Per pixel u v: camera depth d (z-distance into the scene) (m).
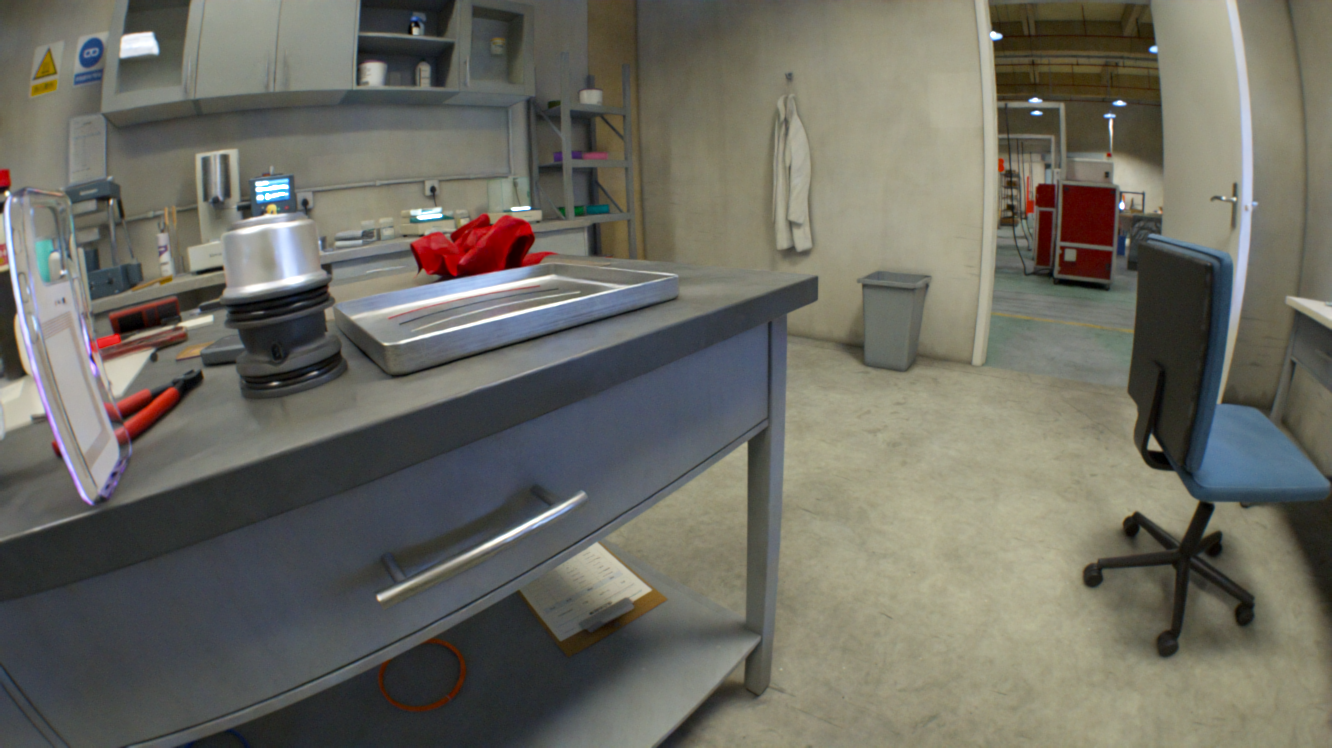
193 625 0.138
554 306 0.382
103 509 0.094
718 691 0.799
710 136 3.382
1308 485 0.429
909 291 2.377
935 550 1.164
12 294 0.163
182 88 1.154
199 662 0.133
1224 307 0.536
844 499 1.456
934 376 2.416
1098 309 3.560
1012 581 0.986
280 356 0.249
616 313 0.438
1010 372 2.374
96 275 0.885
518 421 0.297
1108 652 0.673
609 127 3.555
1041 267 5.281
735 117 3.220
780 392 0.639
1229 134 0.965
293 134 1.853
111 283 0.948
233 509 0.155
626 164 3.180
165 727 0.091
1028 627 0.827
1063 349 2.651
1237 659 0.457
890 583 1.068
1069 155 17.251
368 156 2.214
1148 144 15.020
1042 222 5.172
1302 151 1.101
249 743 0.321
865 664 0.833
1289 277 1.273
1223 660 0.481
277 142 1.792
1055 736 0.532
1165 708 0.465
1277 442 0.587
